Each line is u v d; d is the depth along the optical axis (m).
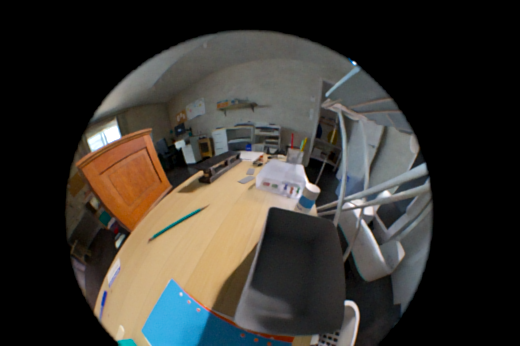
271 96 0.935
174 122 1.660
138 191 0.202
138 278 0.084
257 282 0.112
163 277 0.102
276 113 1.196
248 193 0.256
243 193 0.256
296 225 0.128
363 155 0.657
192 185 0.304
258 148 1.547
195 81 0.670
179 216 0.200
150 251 0.130
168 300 0.077
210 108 1.334
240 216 0.199
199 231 0.173
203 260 0.134
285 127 1.365
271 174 0.346
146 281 0.086
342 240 0.383
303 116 1.053
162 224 0.182
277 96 0.904
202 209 0.211
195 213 0.204
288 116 1.167
